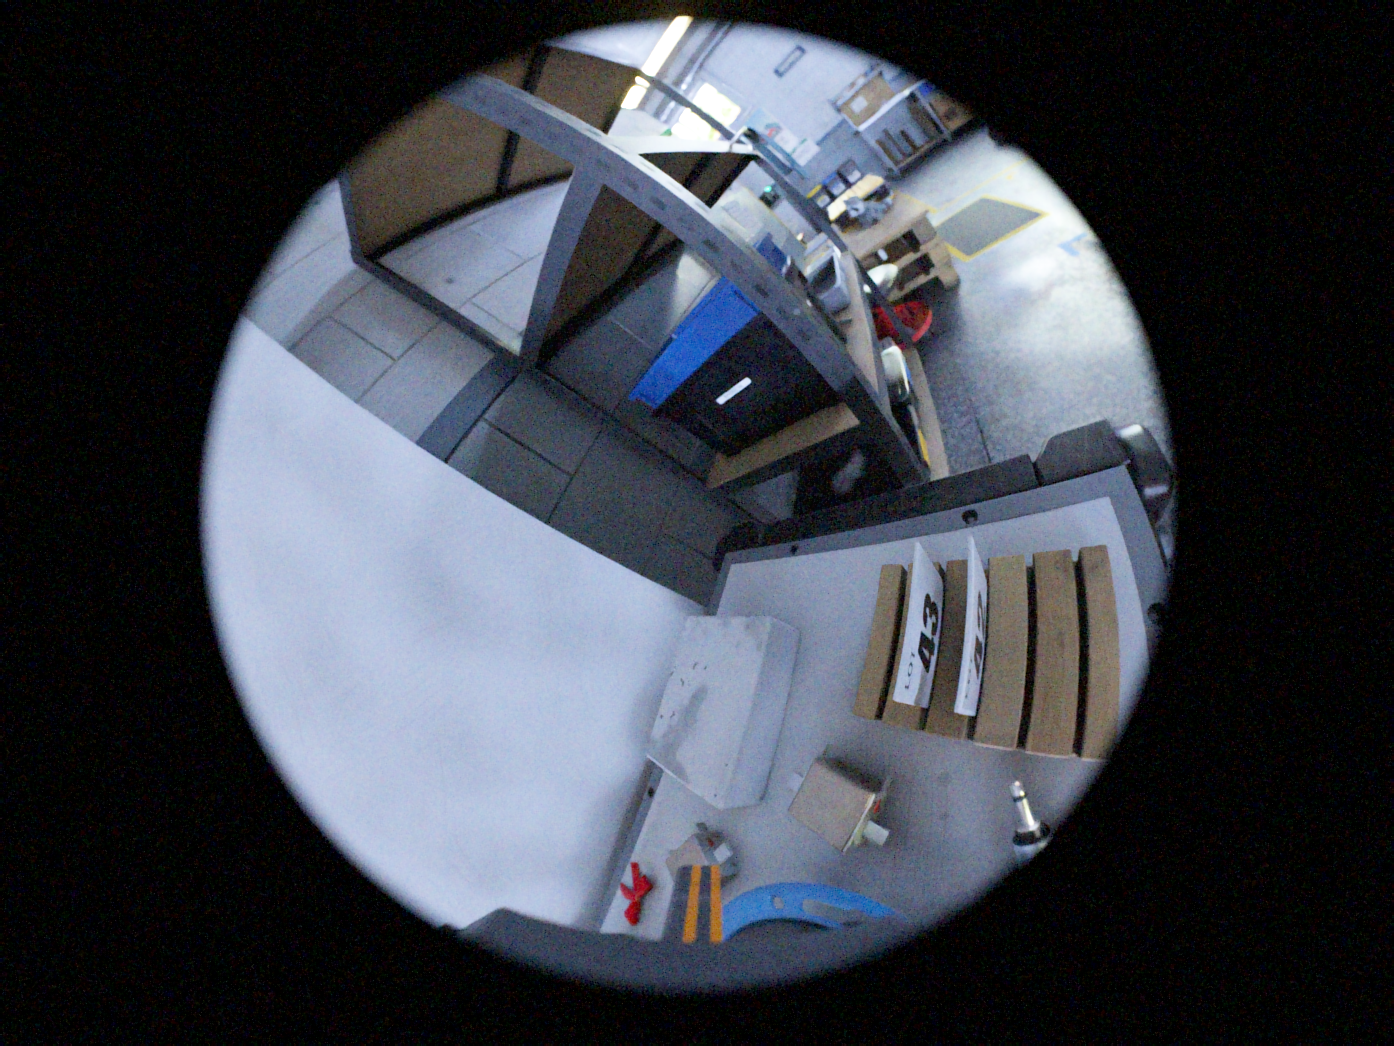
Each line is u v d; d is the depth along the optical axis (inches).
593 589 13.93
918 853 3.57
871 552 9.65
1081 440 4.71
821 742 7.32
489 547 11.67
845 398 15.17
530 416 21.82
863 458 29.27
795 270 16.85
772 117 97.07
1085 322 18.13
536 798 9.68
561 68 12.10
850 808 4.80
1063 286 21.14
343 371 13.54
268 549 5.92
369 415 9.31
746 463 25.06
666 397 22.97
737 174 28.53
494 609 11.21
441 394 17.98
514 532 12.43
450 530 10.84
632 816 11.64
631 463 26.17
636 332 29.82
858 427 16.56
